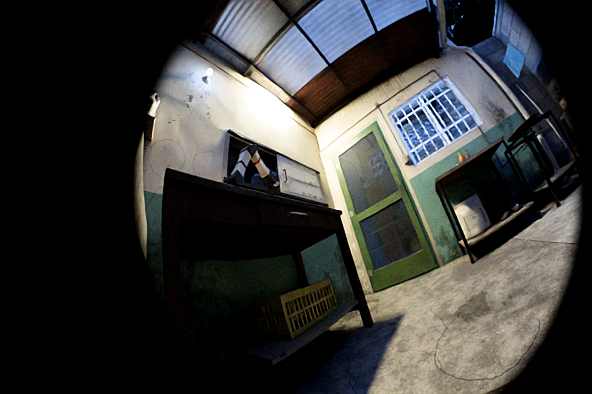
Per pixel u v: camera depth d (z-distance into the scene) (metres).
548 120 1.125
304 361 0.724
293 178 1.877
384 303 1.387
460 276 1.075
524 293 0.413
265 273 1.096
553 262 0.394
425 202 1.906
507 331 0.322
